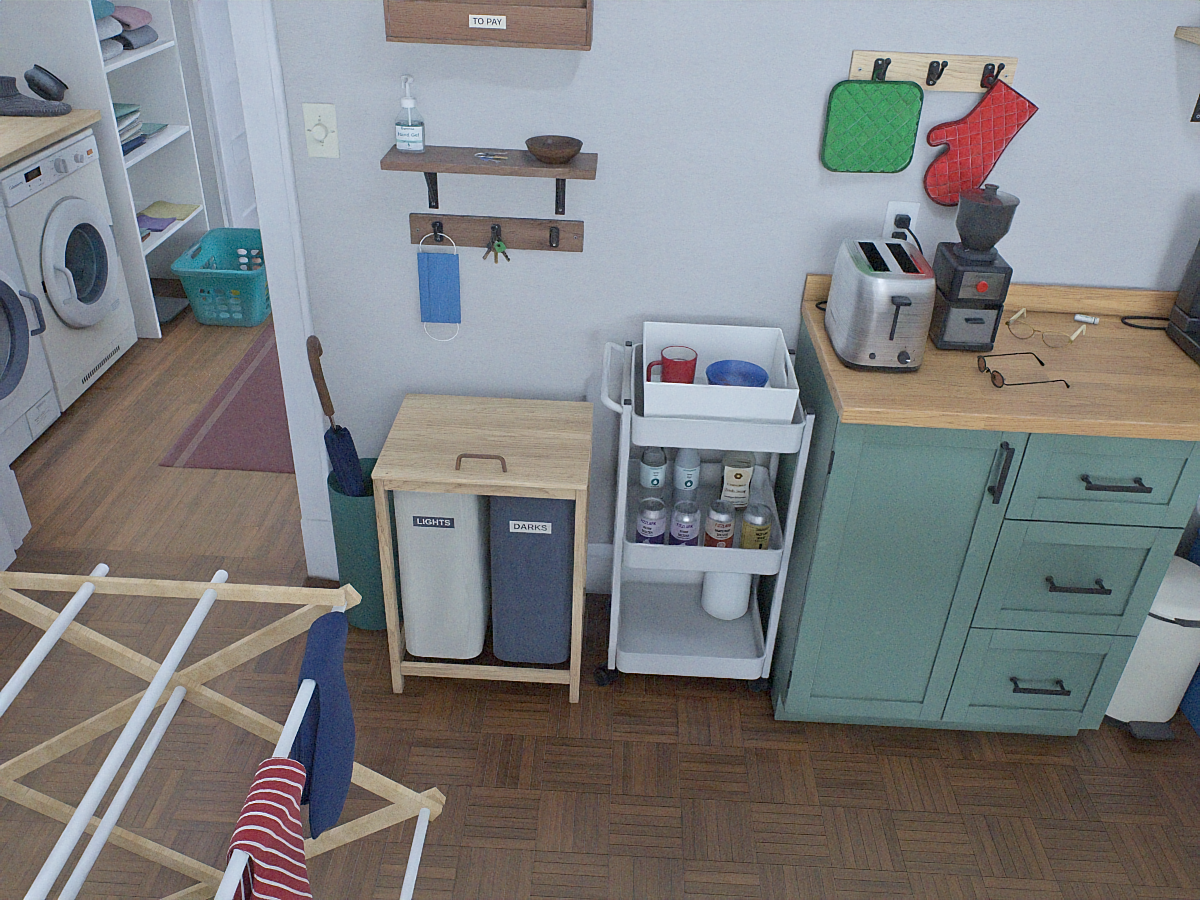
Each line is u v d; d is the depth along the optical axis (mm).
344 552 2429
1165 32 1934
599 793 2132
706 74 2009
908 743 2285
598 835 2040
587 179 1991
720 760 2221
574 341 2333
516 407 2291
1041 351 2028
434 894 1911
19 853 1955
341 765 1018
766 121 2052
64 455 3208
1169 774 2234
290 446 3298
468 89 2043
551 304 2286
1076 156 2065
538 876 1953
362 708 2316
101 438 3307
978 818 2111
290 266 2245
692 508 2172
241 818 804
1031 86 1996
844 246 1976
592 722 2304
